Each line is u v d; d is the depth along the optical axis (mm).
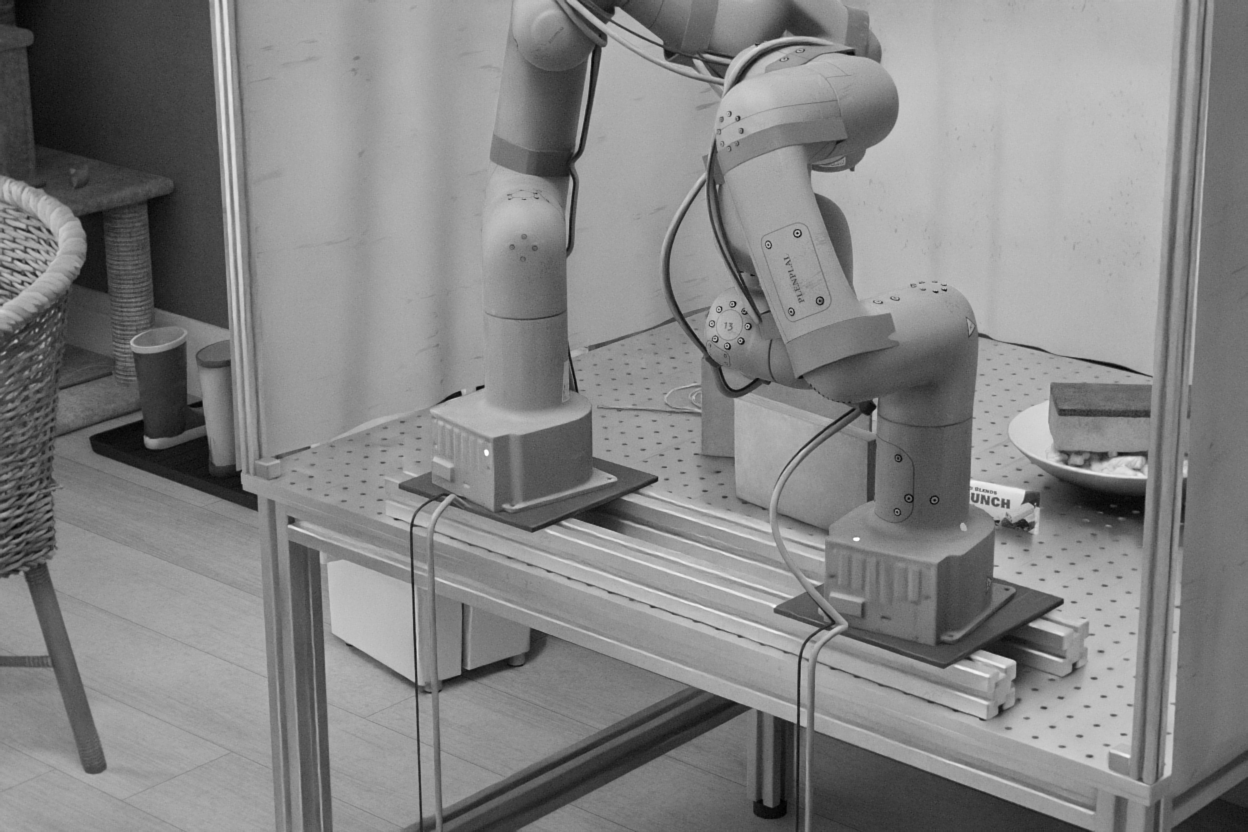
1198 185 1966
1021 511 2601
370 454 2834
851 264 2353
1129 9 2966
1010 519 2610
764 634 2365
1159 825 2163
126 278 5075
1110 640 2372
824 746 3762
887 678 2283
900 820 3556
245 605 4246
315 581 2823
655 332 3225
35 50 5307
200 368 4700
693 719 3390
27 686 3970
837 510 2599
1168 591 2070
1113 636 2380
